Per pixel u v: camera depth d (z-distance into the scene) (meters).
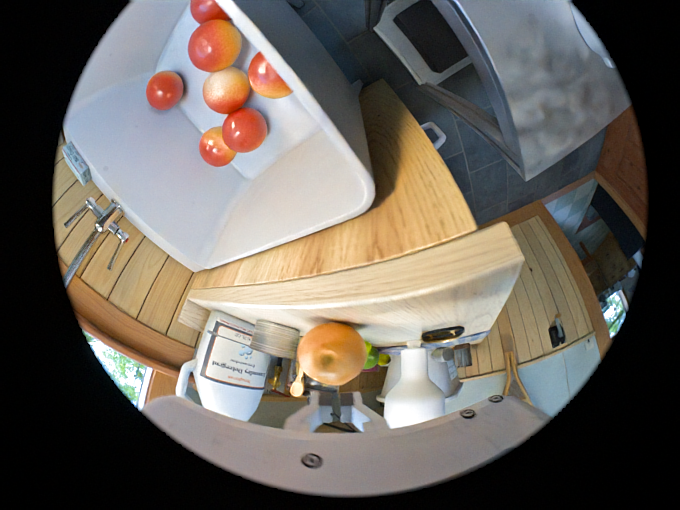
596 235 1.446
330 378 0.118
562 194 1.065
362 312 0.132
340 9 0.558
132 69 0.196
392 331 0.200
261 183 0.446
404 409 0.173
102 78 0.123
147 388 0.130
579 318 0.462
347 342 0.135
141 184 0.261
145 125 0.277
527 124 0.154
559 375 0.342
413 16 0.411
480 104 0.784
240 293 0.209
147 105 0.279
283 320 0.207
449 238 0.113
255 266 0.234
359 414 0.066
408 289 0.105
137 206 0.245
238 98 0.309
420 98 0.825
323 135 0.385
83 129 0.121
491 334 0.826
